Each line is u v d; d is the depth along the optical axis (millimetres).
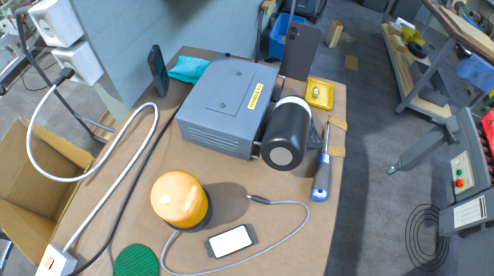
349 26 2240
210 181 399
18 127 694
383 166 1221
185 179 285
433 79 1476
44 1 231
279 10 2342
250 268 312
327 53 1865
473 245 421
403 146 1307
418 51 1643
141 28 433
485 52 699
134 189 383
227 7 878
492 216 358
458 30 771
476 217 428
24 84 1643
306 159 427
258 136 439
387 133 1368
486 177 466
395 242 945
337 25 1807
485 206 403
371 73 1742
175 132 458
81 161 790
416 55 1676
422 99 1345
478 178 508
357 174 1194
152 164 414
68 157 919
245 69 449
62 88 1589
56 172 976
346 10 2529
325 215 362
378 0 2500
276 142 306
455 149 689
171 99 511
